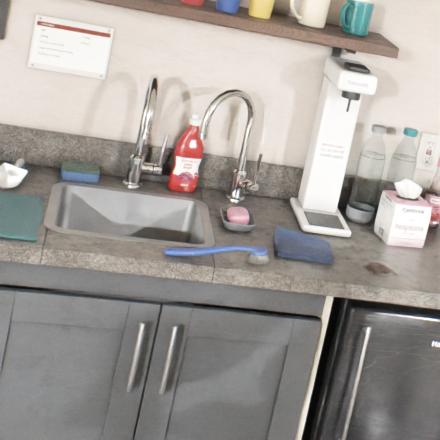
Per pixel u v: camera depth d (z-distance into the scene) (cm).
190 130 296.0
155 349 252.7
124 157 299.3
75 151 295.8
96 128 297.3
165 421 257.5
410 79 315.8
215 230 274.0
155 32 295.0
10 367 246.3
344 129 299.2
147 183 299.8
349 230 292.2
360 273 266.8
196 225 286.2
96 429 254.6
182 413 258.9
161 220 291.7
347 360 265.4
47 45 288.4
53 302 244.4
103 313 247.7
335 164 301.0
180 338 253.6
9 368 246.3
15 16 285.6
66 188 283.2
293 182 312.8
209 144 305.8
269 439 265.1
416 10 311.3
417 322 267.6
